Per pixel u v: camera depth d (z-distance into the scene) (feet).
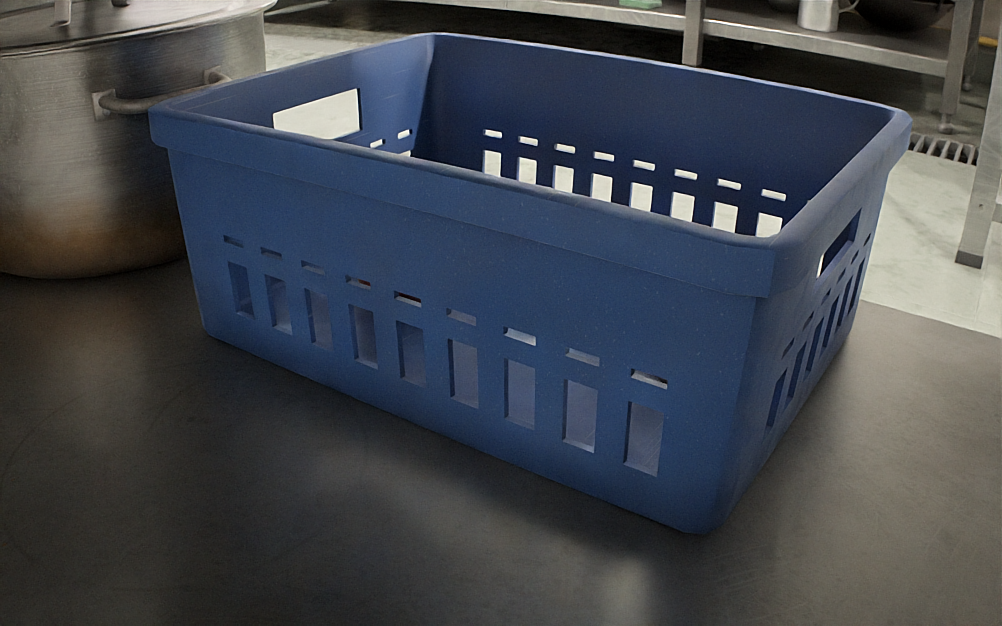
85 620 1.193
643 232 1.165
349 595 1.272
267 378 1.798
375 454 1.579
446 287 1.452
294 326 1.736
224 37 2.159
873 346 1.937
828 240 1.255
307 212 1.568
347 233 1.531
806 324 1.469
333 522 1.415
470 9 10.866
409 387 1.615
